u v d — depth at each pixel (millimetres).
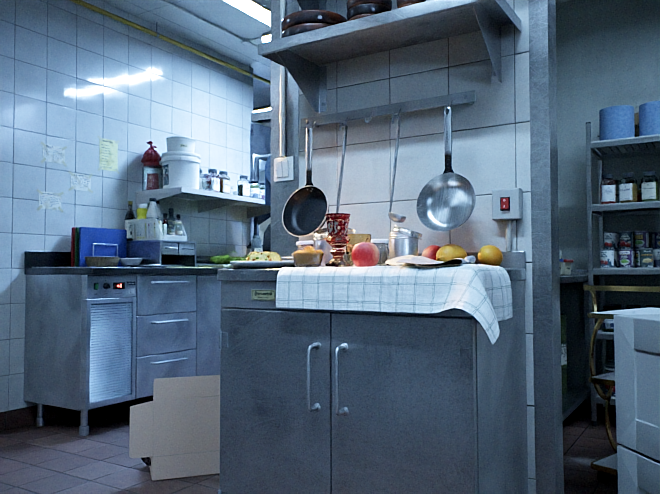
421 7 1664
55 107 3812
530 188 1763
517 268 1697
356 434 1533
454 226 1769
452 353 1407
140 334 3607
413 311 1422
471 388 1381
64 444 3205
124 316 3525
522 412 1706
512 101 1798
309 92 2101
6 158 3542
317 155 2157
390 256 1738
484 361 1441
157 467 2645
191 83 4814
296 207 2093
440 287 1394
